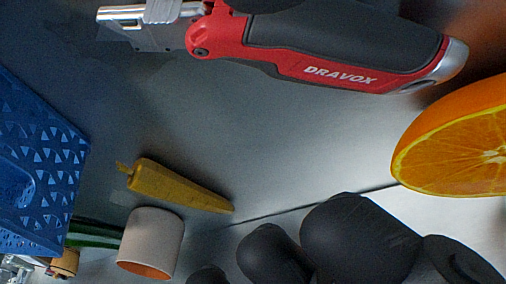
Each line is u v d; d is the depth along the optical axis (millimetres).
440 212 174
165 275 389
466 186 147
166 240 343
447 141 129
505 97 108
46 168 233
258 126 191
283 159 213
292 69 128
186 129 215
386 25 106
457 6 108
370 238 51
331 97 157
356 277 54
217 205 281
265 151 211
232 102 180
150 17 129
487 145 124
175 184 263
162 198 272
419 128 131
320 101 161
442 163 140
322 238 55
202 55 135
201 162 247
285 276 70
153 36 144
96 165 308
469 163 135
